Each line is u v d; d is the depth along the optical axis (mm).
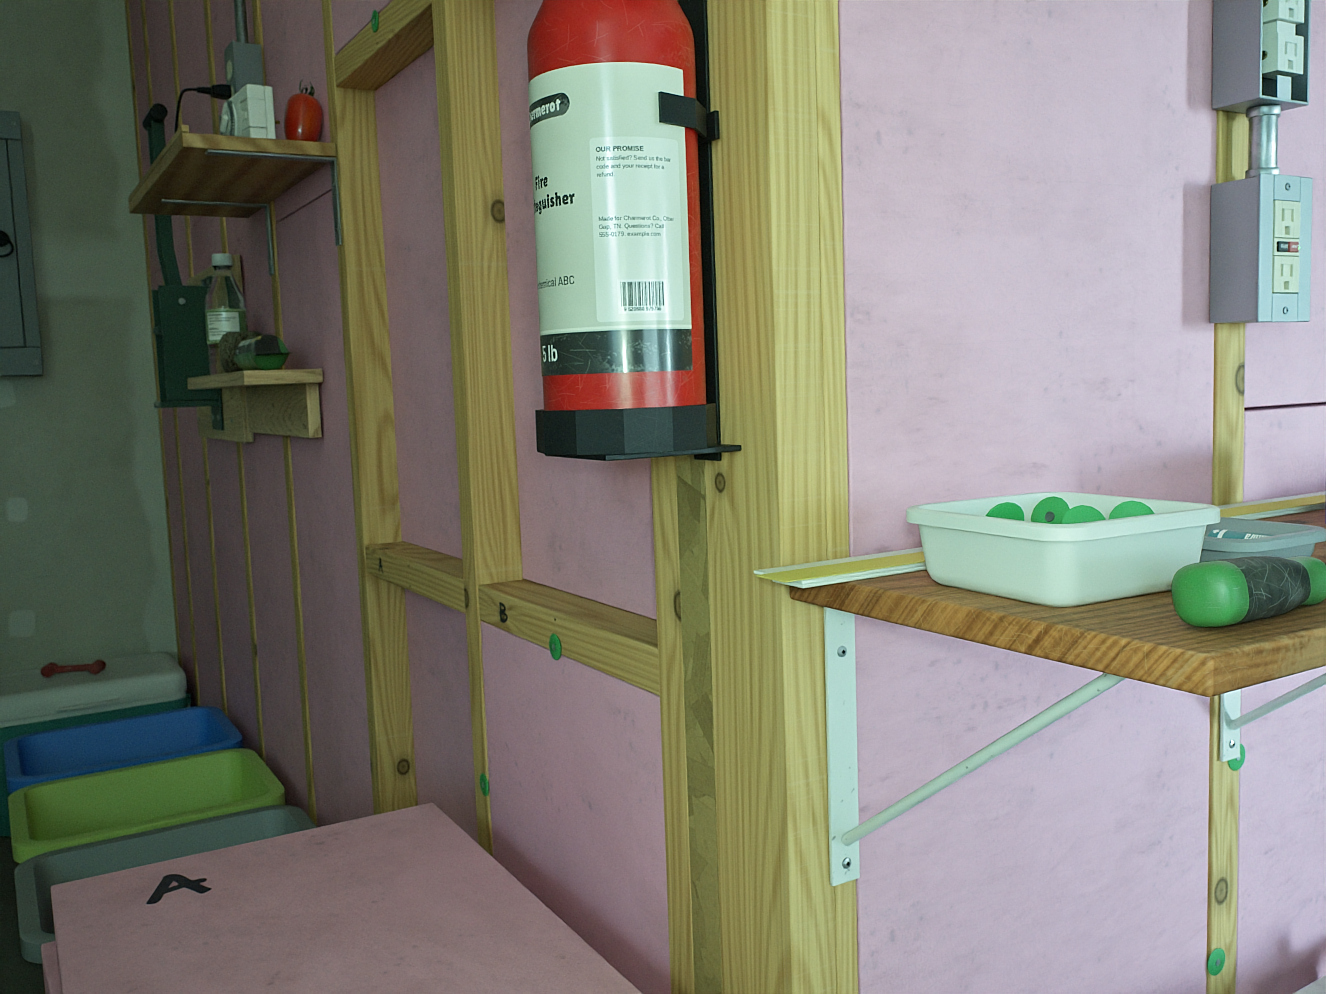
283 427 1839
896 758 810
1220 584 521
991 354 830
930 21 779
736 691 804
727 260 769
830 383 755
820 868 780
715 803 841
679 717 875
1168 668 508
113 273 3146
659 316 717
